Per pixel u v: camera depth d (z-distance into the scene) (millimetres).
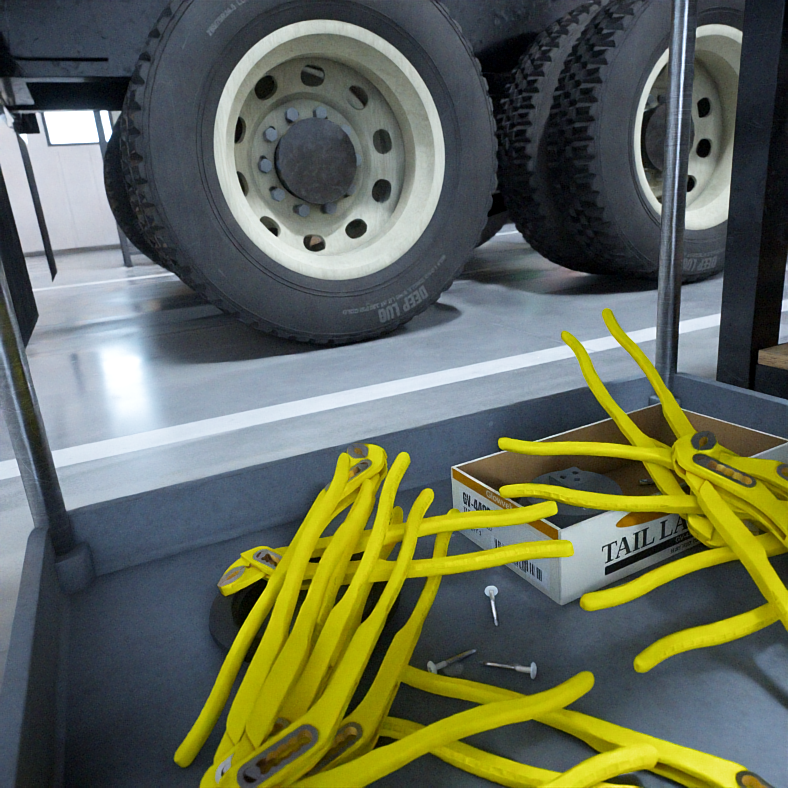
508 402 1352
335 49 1782
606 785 322
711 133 2592
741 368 880
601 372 1498
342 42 1768
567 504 541
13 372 495
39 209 3328
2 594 819
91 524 560
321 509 450
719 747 353
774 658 412
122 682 437
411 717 388
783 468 461
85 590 546
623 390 775
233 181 1744
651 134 2416
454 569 427
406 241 1945
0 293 481
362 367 1708
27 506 1058
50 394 1699
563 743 363
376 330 1962
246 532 616
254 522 621
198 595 525
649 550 509
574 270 2807
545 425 739
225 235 1706
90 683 439
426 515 620
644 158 2464
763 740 356
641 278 2506
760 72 781
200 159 1641
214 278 1725
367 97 2130
